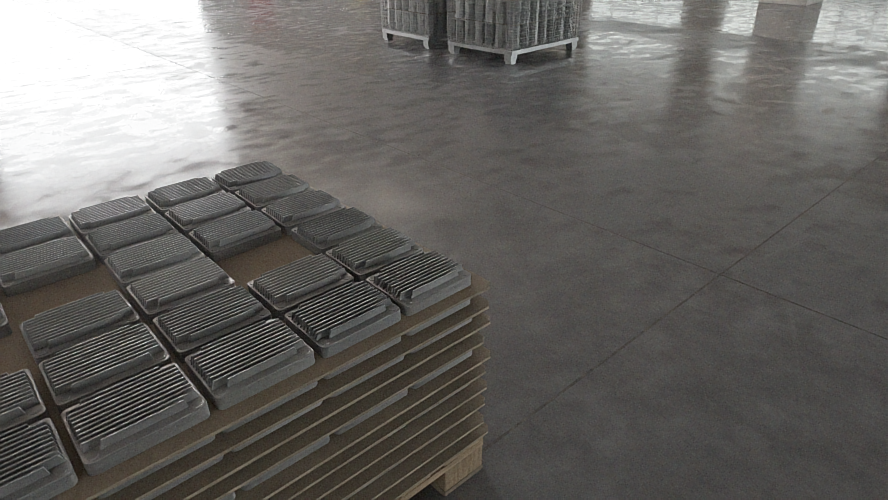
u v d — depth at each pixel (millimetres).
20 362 1195
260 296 1344
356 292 1320
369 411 1331
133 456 977
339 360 1184
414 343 1313
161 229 1610
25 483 893
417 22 7431
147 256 1480
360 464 1357
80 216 1685
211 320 1235
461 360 1500
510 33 6408
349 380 1212
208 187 1854
